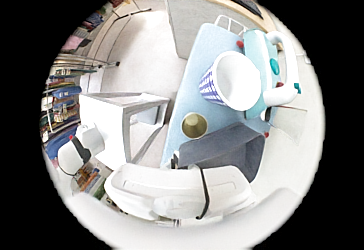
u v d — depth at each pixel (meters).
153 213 0.050
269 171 0.173
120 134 0.227
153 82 0.953
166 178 0.091
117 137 0.232
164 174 0.098
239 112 0.183
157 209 0.051
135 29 0.589
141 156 0.476
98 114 0.206
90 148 0.171
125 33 0.592
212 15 0.131
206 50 0.137
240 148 0.204
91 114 0.206
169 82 0.953
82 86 0.866
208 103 0.180
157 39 0.722
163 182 0.083
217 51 0.136
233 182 0.076
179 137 0.210
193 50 0.141
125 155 0.266
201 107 0.184
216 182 0.082
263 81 0.099
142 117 0.851
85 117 0.212
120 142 0.238
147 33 0.661
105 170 1.505
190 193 0.070
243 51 0.119
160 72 0.908
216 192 0.067
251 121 0.190
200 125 0.172
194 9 0.114
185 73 0.162
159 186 0.075
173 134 0.208
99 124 0.219
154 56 0.826
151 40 0.723
